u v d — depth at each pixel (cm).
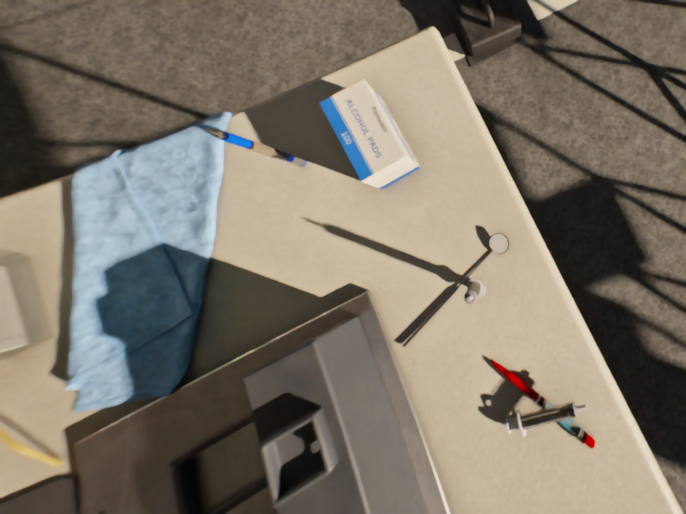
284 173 47.4
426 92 48.4
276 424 32.5
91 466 42.0
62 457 43.5
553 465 41.1
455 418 42.1
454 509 40.9
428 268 44.8
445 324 43.7
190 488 40.7
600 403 41.8
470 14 122.0
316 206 46.5
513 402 42.2
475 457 41.5
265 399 32.9
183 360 43.6
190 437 42.0
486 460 41.4
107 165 47.5
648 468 40.8
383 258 45.2
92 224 46.1
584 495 40.6
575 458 41.1
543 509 40.6
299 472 31.5
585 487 40.7
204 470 41.4
